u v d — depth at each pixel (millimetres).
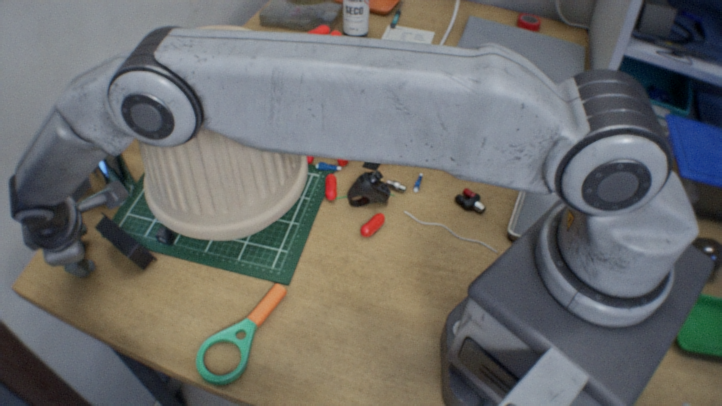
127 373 1037
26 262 687
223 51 291
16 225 652
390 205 747
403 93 283
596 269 355
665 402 537
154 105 297
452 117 291
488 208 747
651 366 351
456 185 777
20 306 687
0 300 642
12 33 556
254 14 1197
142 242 687
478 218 734
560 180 306
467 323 441
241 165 589
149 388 962
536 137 290
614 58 816
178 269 662
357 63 283
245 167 593
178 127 311
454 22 1128
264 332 605
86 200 536
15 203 421
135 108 300
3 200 617
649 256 323
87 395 900
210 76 289
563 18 1114
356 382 565
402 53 292
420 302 638
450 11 1165
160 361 571
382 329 612
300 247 689
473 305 418
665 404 535
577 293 370
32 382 725
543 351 369
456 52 295
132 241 627
